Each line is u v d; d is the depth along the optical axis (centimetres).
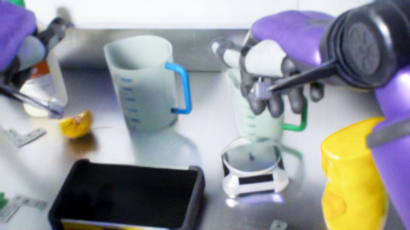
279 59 77.2
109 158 111.2
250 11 120.3
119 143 114.1
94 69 134.9
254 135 104.3
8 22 88.2
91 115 116.8
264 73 80.5
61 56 134.8
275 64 77.8
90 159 111.7
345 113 112.2
